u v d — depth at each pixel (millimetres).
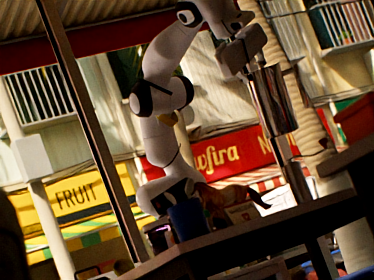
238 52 3014
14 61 6245
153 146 3448
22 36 6286
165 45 3215
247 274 3357
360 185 1864
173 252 2445
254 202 2799
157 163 3471
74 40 6436
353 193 2653
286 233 2596
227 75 3001
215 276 3447
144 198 3450
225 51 2980
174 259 2524
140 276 2661
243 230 2501
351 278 4205
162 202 2949
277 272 3411
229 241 2526
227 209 2571
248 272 3359
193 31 3217
